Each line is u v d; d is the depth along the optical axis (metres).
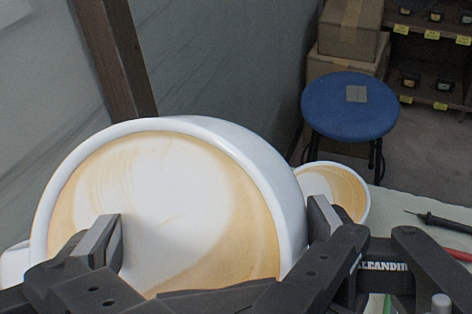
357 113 1.190
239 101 0.961
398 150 1.707
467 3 1.800
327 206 0.171
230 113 0.922
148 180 0.167
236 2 0.837
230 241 0.162
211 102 0.815
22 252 0.182
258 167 0.159
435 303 0.106
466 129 1.840
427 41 1.978
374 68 1.399
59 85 0.441
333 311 0.103
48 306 0.104
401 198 0.577
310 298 0.094
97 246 0.136
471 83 1.724
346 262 0.118
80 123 0.482
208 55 0.762
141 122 0.163
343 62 1.409
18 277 0.181
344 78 1.310
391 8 1.711
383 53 1.523
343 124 1.153
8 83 0.385
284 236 0.155
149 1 0.562
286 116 1.429
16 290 0.120
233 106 0.931
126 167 0.168
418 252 0.132
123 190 0.169
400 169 1.631
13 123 0.398
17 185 0.417
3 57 0.375
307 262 0.115
